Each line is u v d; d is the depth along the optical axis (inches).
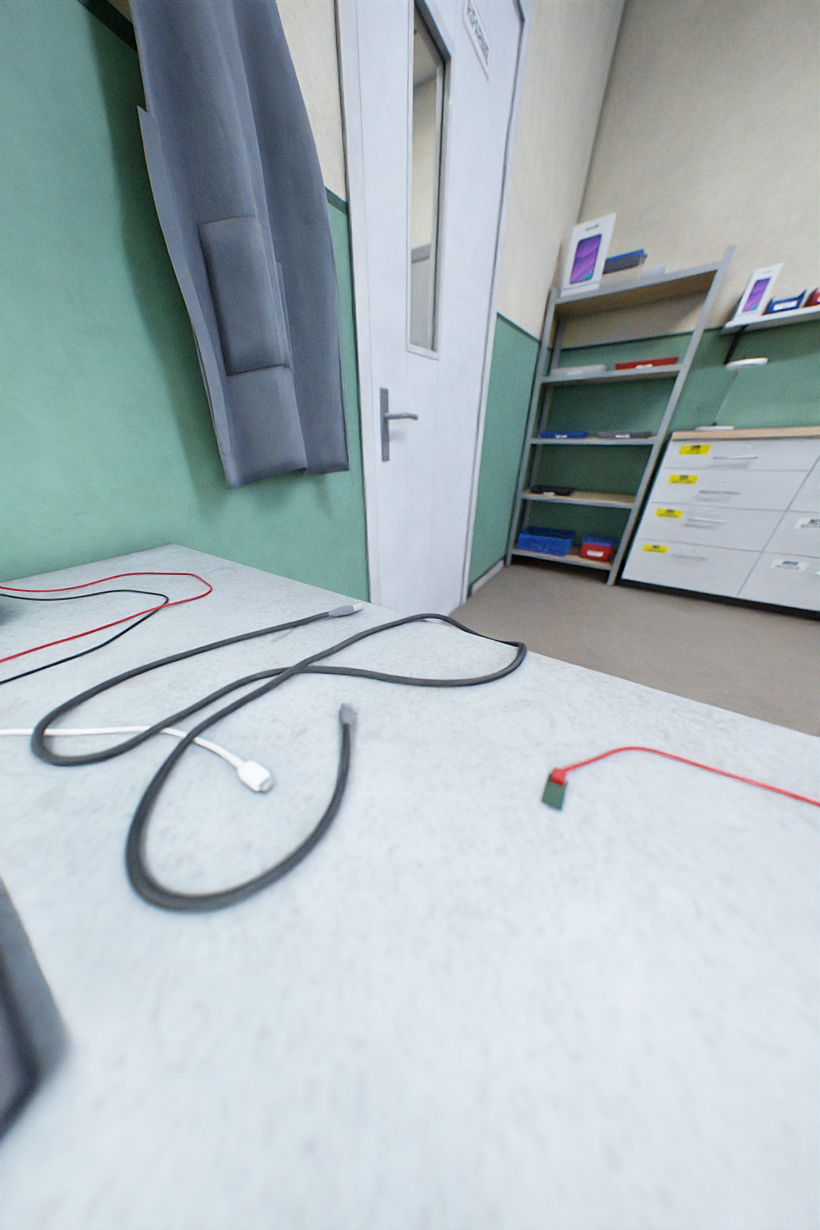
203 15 20.14
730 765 9.30
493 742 9.96
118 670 13.02
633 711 11.02
